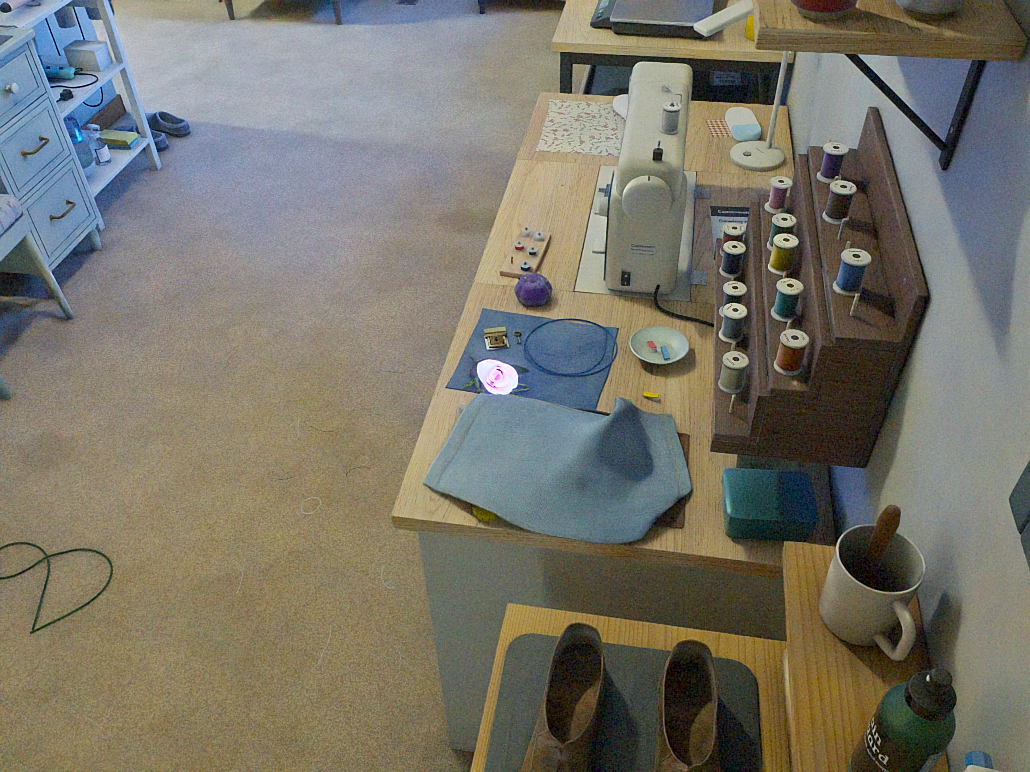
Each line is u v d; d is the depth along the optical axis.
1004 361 0.715
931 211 0.948
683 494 1.259
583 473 1.240
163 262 3.057
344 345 2.706
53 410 2.521
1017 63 0.752
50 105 2.764
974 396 0.771
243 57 4.352
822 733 0.762
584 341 1.527
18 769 1.758
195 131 3.779
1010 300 0.715
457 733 1.718
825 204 1.174
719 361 1.203
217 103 3.976
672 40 2.213
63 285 2.969
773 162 1.940
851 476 1.174
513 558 1.298
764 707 1.022
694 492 1.274
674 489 1.264
